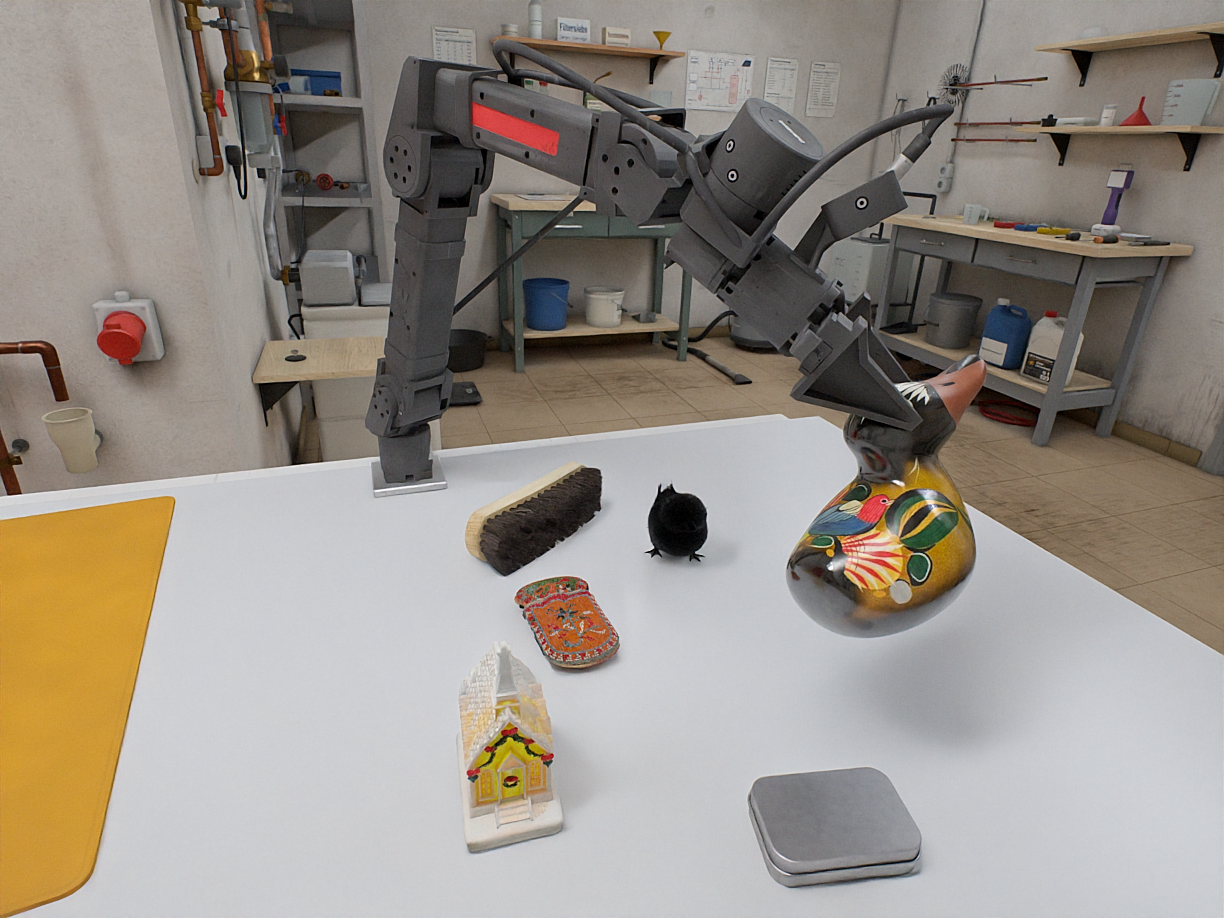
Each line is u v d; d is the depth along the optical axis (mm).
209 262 1470
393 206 3667
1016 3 3470
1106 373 3230
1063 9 3249
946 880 406
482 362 3811
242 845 409
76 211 1289
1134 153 3019
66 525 720
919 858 418
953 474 2752
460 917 376
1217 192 2743
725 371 3846
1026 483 2700
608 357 4085
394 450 808
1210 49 2718
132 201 1312
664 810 441
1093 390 3076
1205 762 494
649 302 4373
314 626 593
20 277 1298
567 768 468
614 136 480
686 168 452
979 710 532
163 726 488
